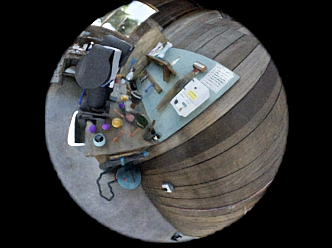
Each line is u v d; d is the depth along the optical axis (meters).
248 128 0.210
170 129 0.514
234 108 0.268
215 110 0.341
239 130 0.245
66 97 0.401
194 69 0.382
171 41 0.615
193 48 0.420
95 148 0.212
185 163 0.427
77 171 0.250
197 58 0.390
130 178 0.519
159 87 0.605
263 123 0.142
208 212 0.193
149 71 0.799
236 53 0.195
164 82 0.594
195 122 0.416
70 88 0.494
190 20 0.376
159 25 0.717
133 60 0.696
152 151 0.653
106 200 0.289
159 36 0.569
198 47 0.388
